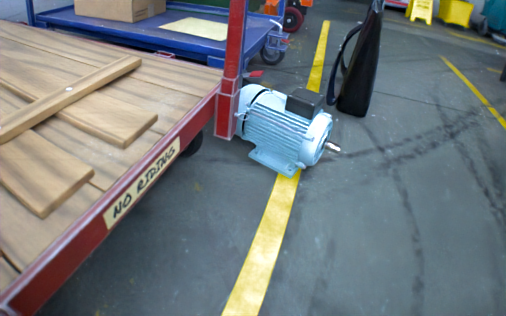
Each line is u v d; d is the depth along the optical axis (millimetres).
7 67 514
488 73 1449
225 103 519
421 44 1959
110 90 493
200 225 491
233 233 478
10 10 1315
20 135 322
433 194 551
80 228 229
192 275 391
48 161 288
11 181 247
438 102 1022
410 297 327
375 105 980
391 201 545
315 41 1725
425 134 799
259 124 648
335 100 898
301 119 612
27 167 272
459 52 1876
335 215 519
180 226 485
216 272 400
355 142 763
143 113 409
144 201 533
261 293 365
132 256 411
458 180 586
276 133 634
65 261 209
